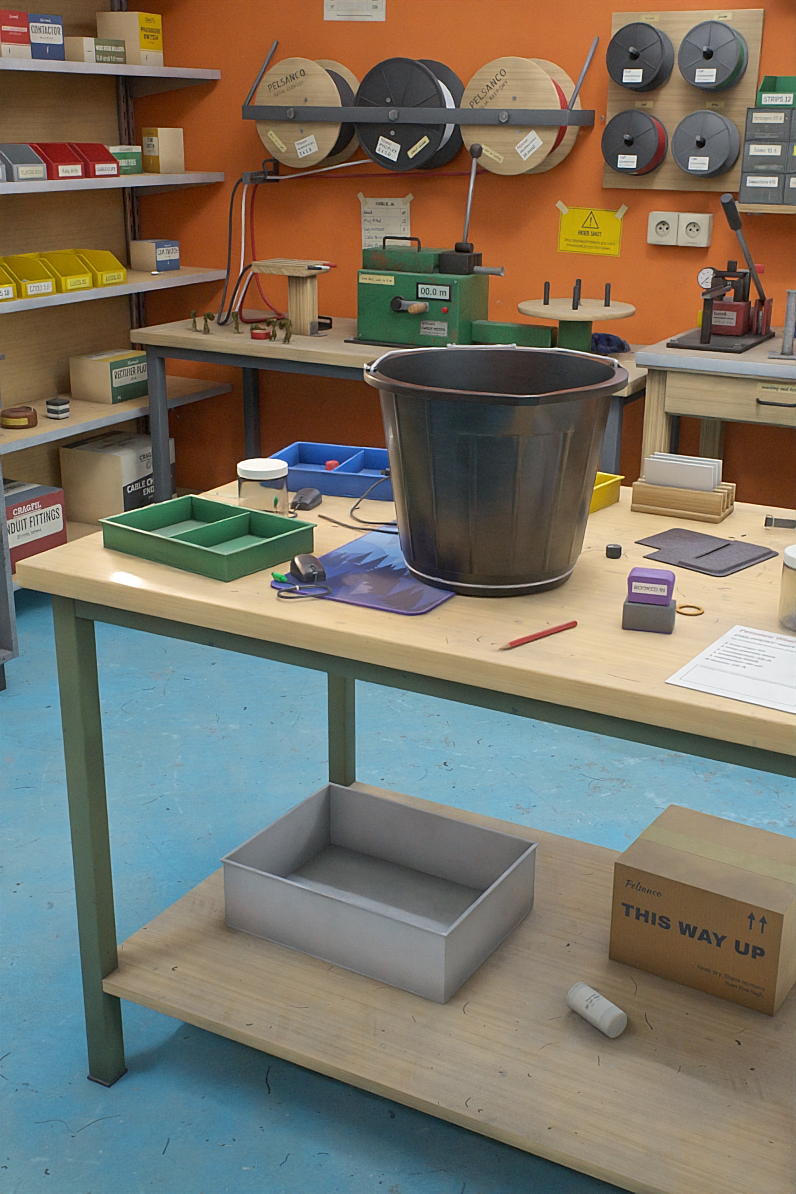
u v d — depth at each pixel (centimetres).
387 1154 198.5
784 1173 170.1
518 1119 178.1
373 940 203.7
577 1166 172.3
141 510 194.5
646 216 380.8
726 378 323.7
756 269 341.0
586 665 152.3
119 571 180.9
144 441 443.5
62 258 397.0
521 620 165.5
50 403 401.0
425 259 372.3
